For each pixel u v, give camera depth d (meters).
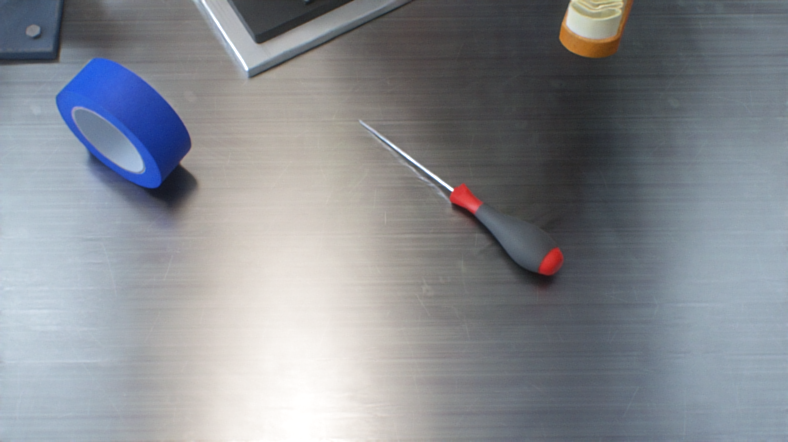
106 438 1.111
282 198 1.219
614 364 1.139
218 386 1.132
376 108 1.265
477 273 1.181
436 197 1.218
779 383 1.129
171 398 1.128
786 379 1.131
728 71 1.283
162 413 1.121
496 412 1.119
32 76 1.287
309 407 1.122
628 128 1.252
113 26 1.315
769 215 1.207
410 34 1.306
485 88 1.275
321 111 1.264
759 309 1.162
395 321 1.159
